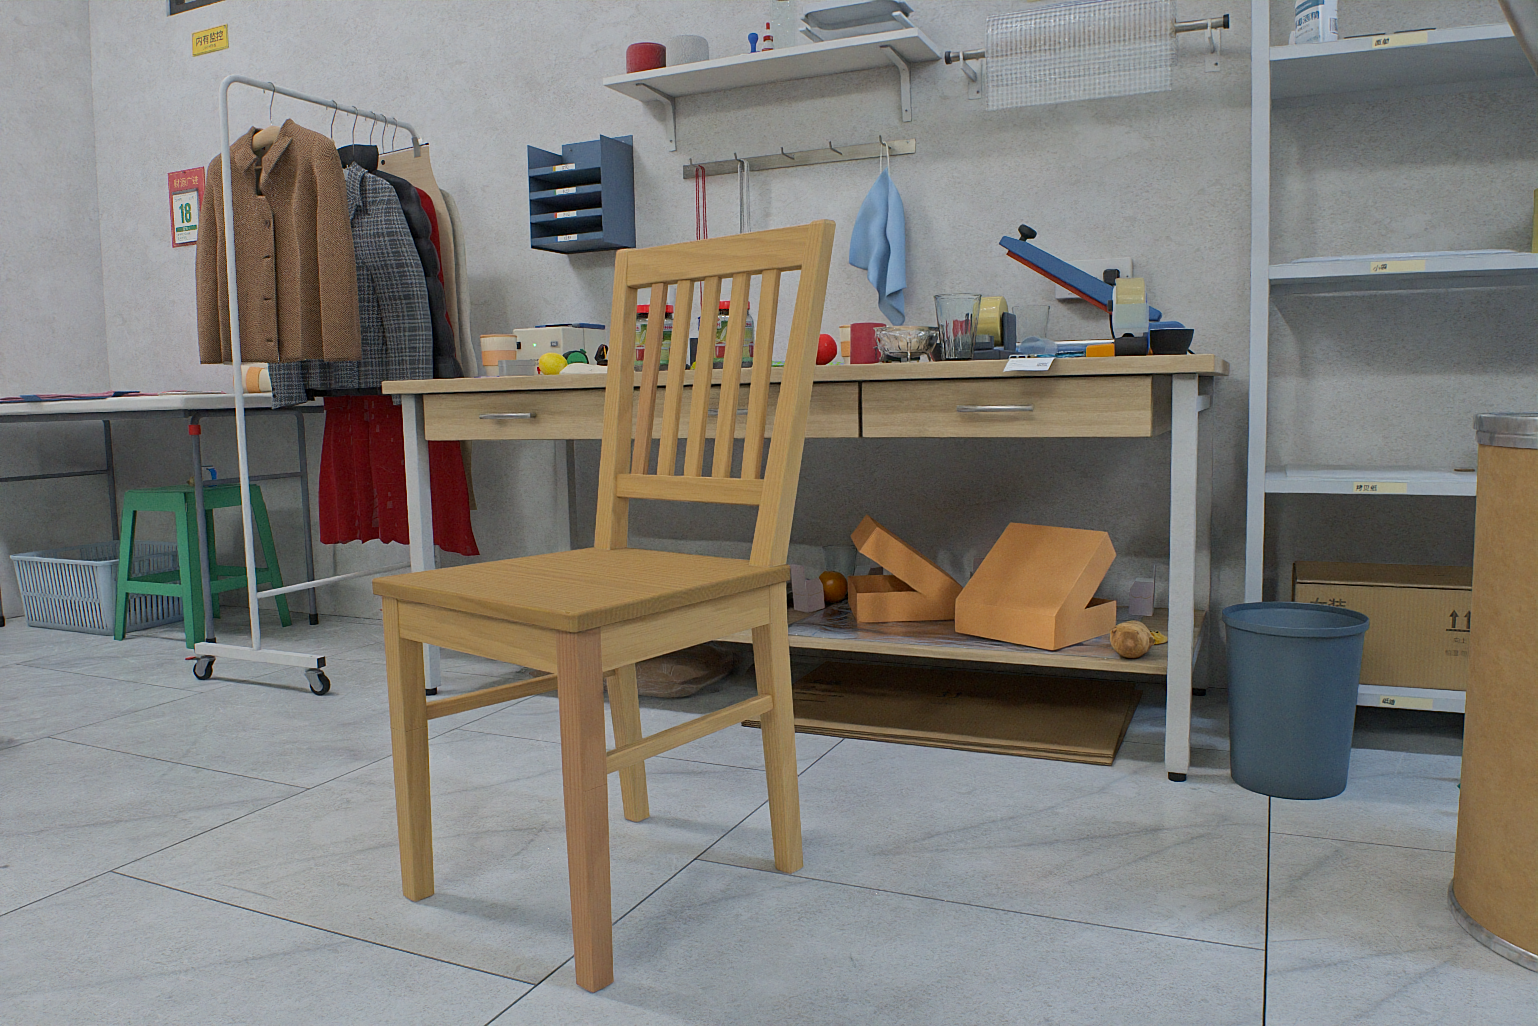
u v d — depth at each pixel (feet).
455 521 10.042
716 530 10.006
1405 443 7.672
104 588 11.032
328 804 6.315
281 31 11.534
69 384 12.783
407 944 4.645
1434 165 7.407
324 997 4.216
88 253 12.939
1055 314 8.581
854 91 9.046
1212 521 8.267
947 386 6.662
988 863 5.358
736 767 6.858
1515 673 4.195
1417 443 7.640
